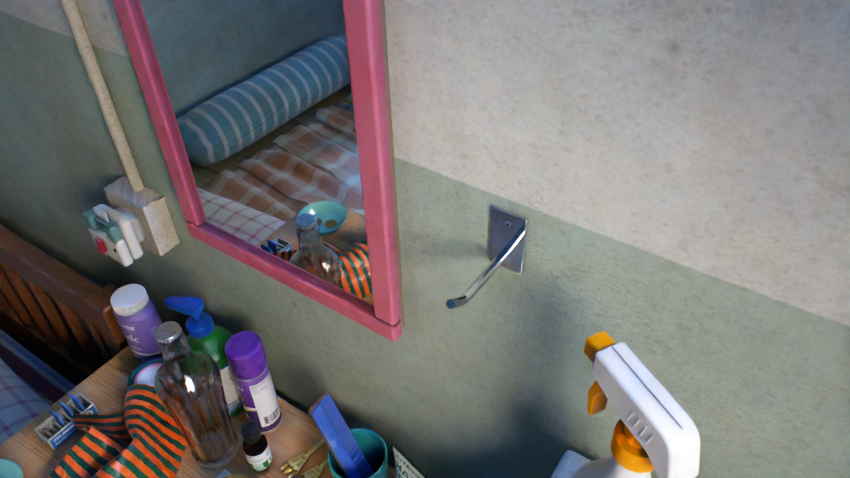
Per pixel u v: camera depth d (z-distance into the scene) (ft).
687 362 1.670
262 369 2.789
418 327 2.284
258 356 2.734
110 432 3.002
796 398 1.540
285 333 2.918
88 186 3.266
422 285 2.133
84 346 4.264
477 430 2.443
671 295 1.580
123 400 3.184
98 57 2.503
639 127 1.382
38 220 4.013
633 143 1.411
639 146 1.407
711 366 1.632
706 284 1.506
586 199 1.565
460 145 1.699
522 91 1.498
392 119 1.787
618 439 1.410
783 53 1.147
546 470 2.327
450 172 1.774
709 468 1.842
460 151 1.710
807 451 1.609
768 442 1.665
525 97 1.503
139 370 3.111
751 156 1.281
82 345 4.257
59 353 4.726
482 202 1.768
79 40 2.413
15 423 3.831
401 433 2.815
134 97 2.516
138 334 3.147
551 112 1.485
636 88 1.338
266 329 3.009
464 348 2.196
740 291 1.465
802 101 1.173
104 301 3.462
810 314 1.398
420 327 2.276
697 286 1.523
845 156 1.183
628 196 1.493
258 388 2.828
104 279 3.924
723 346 1.577
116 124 2.652
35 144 3.355
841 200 1.230
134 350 3.254
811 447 1.595
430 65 1.608
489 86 1.543
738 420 1.681
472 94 1.584
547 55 1.411
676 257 1.511
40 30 2.646
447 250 1.963
